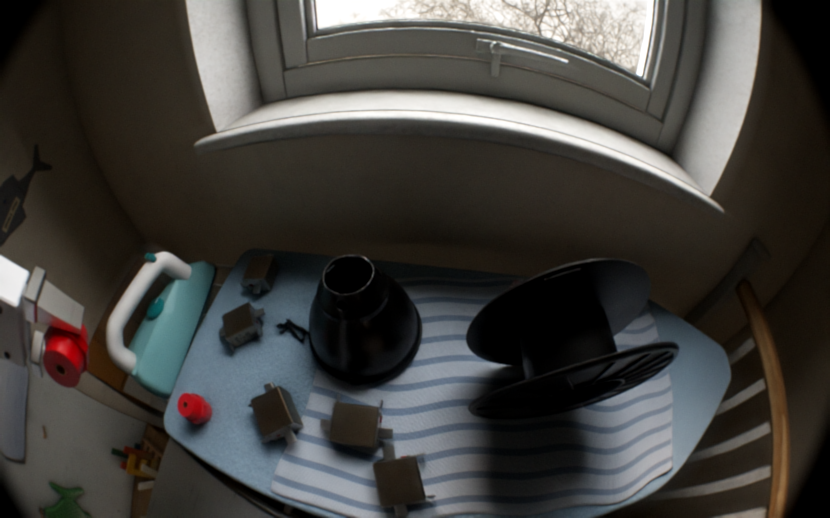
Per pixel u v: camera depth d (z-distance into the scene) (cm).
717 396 17.9
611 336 16.4
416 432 24.8
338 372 27.8
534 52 25.7
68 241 27.5
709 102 14.7
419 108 28.1
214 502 18.0
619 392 19.3
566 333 17.3
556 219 36.1
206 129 30.7
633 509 73.6
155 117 27.1
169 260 29.5
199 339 31.3
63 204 23.3
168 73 21.0
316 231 46.9
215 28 20.3
